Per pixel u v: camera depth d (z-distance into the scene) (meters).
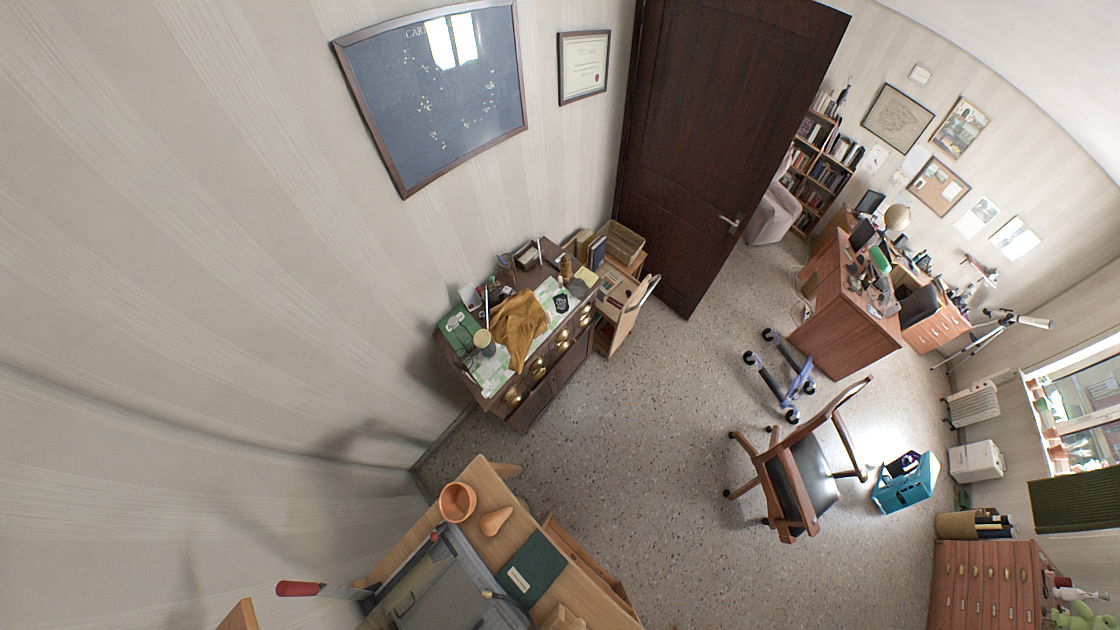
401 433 1.182
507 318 1.062
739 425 1.632
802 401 1.680
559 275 1.162
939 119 0.993
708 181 1.269
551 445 1.615
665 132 1.273
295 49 0.257
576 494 1.452
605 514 1.385
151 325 0.189
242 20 0.160
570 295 1.135
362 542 0.673
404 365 0.993
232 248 0.314
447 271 0.956
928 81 0.923
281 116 0.299
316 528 0.533
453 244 0.913
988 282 1.056
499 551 0.651
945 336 1.450
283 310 0.474
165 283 0.203
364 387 0.846
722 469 1.484
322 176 0.433
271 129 0.294
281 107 0.290
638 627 0.528
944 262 1.448
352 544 0.624
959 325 1.281
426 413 1.297
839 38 0.470
